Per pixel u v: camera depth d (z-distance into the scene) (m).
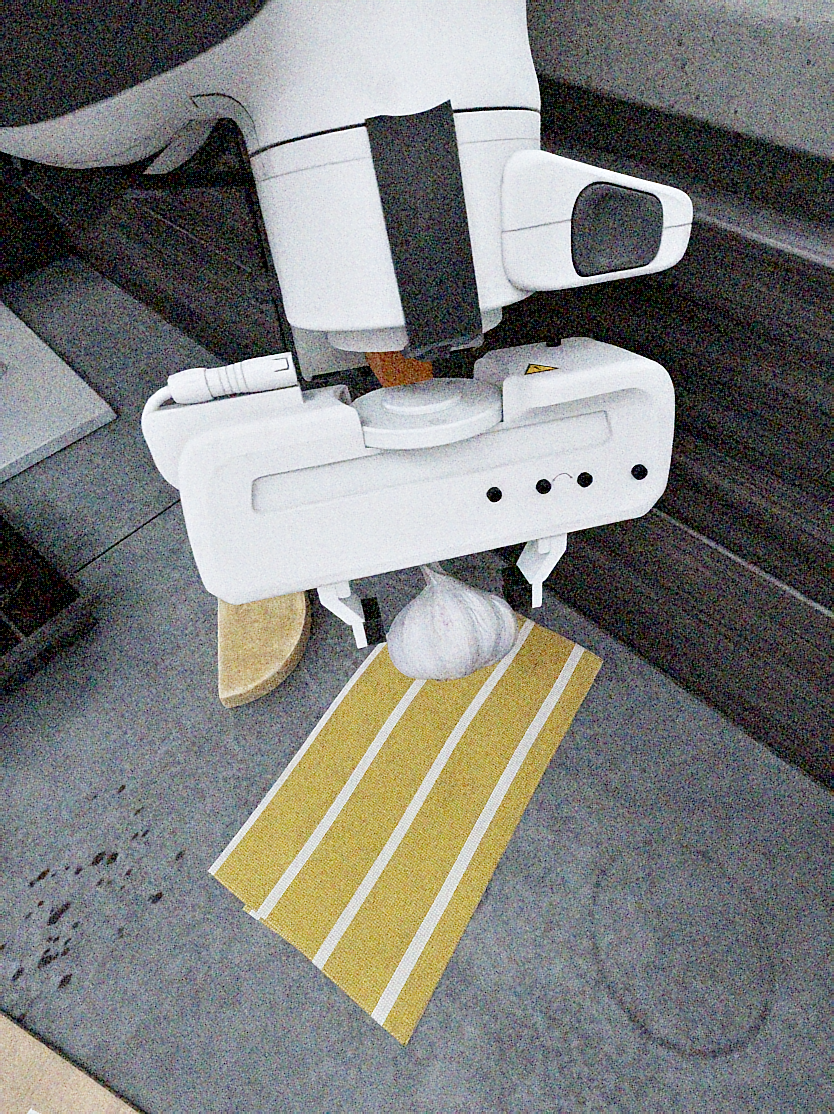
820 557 0.262
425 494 0.209
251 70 0.127
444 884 0.339
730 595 0.318
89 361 0.618
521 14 0.136
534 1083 0.292
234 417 0.191
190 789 0.372
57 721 0.397
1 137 0.123
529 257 0.152
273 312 0.471
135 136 0.141
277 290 0.174
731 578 0.309
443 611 0.235
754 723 0.380
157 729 0.394
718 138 0.220
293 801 0.366
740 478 0.265
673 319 0.237
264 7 0.114
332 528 0.208
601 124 0.246
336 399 0.194
